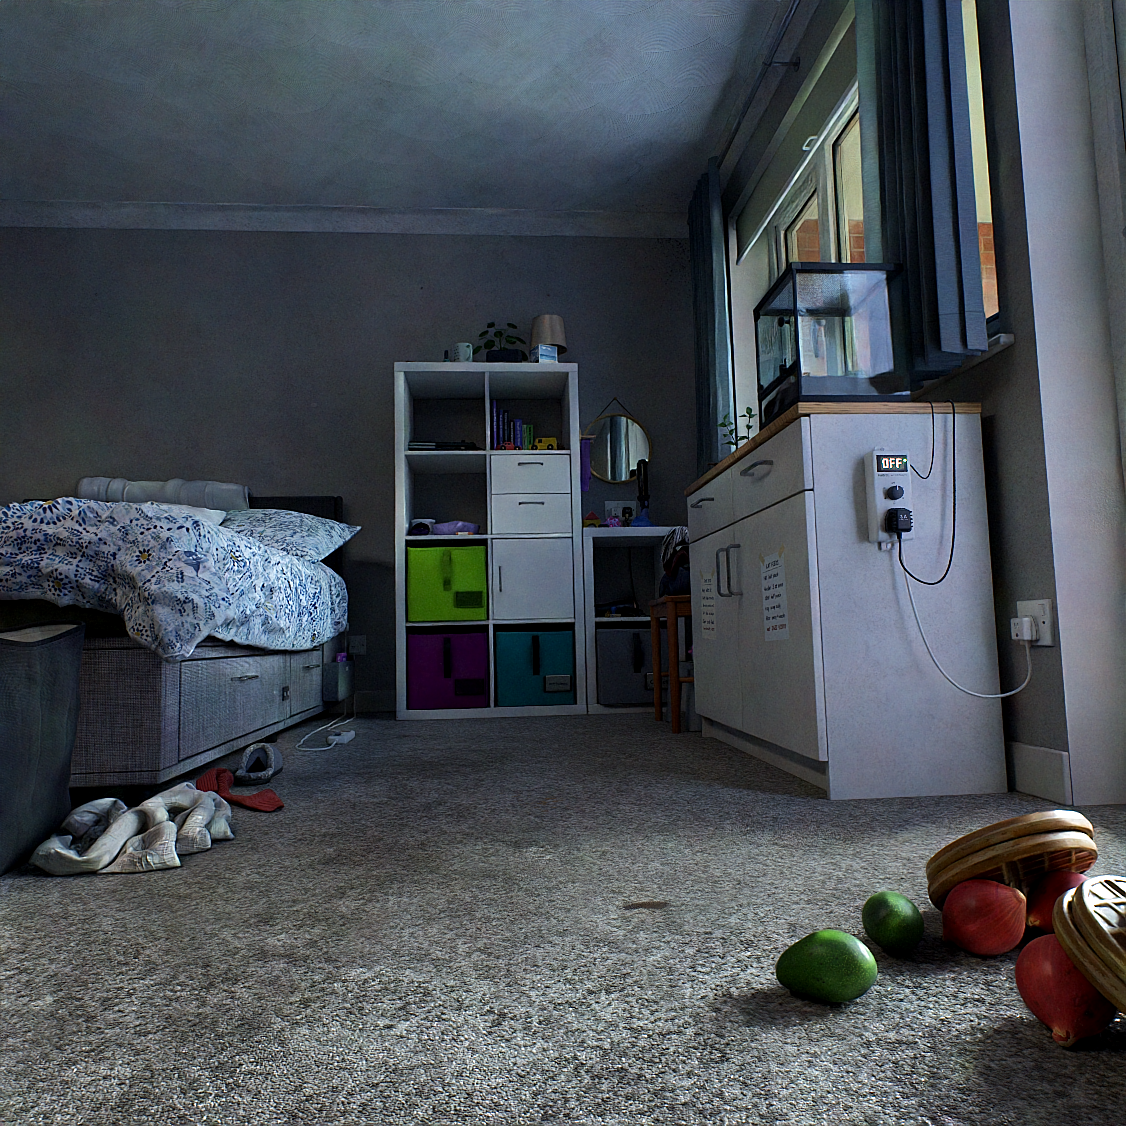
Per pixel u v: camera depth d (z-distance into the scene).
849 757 1.510
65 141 3.113
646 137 3.177
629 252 3.802
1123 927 0.608
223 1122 0.541
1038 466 1.482
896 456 1.531
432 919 0.919
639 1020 0.669
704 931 0.863
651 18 2.560
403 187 3.489
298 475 3.579
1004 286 1.571
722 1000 0.701
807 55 2.513
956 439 1.586
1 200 3.501
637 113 3.028
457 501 3.627
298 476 3.578
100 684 1.568
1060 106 1.531
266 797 1.542
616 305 3.773
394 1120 0.539
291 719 2.570
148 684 1.576
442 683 3.136
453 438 3.652
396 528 3.186
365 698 3.499
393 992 0.733
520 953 0.815
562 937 0.855
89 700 1.564
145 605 1.501
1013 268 1.543
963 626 1.552
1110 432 1.478
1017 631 1.495
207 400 3.577
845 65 2.300
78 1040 0.658
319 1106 0.557
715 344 3.202
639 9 2.522
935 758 1.523
